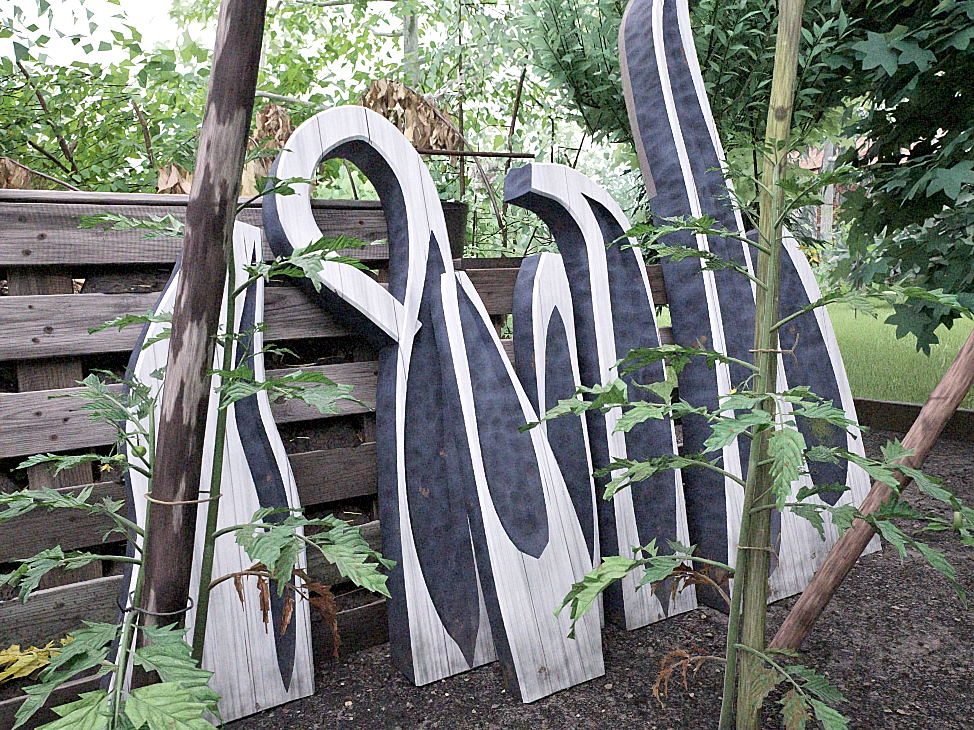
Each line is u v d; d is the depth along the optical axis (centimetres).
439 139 189.2
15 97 441.9
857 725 117.8
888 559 184.4
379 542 152.3
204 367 83.1
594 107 271.2
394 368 142.6
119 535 129.0
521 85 566.9
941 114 229.2
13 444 122.1
